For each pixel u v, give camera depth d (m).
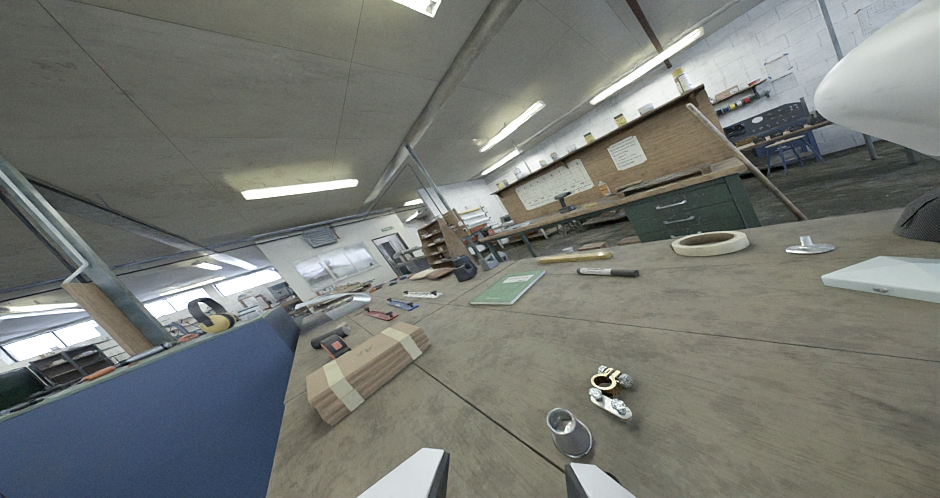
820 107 0.123
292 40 1.527
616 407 0.179
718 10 3.003
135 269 4.690
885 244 0.274
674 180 1.367
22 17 1.032
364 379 0.357
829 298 0.227
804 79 3.310
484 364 0.325
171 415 0.679
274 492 0.238
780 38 3.268
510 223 5.506
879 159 2.406
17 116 1.390
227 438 0.729
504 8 1.853
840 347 0.180
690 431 0.161
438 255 4.776
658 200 1.305
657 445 0.160
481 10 1.805
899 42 0.094
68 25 1.105
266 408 0.797
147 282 5.960
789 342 0.198
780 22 3.207
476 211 7.717
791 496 0.118
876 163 2.320
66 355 5.229
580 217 1.670
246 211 3.886
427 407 0.281
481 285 0.761
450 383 0.310
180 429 0.682
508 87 3.026
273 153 2.608
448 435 0.230
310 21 1.452
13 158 1.629
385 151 3.548
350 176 4.003
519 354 0.319
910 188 1.594
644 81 4.382
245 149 2.383
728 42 3.561
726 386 0.182
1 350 6.569
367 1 1.456
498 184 2.770
